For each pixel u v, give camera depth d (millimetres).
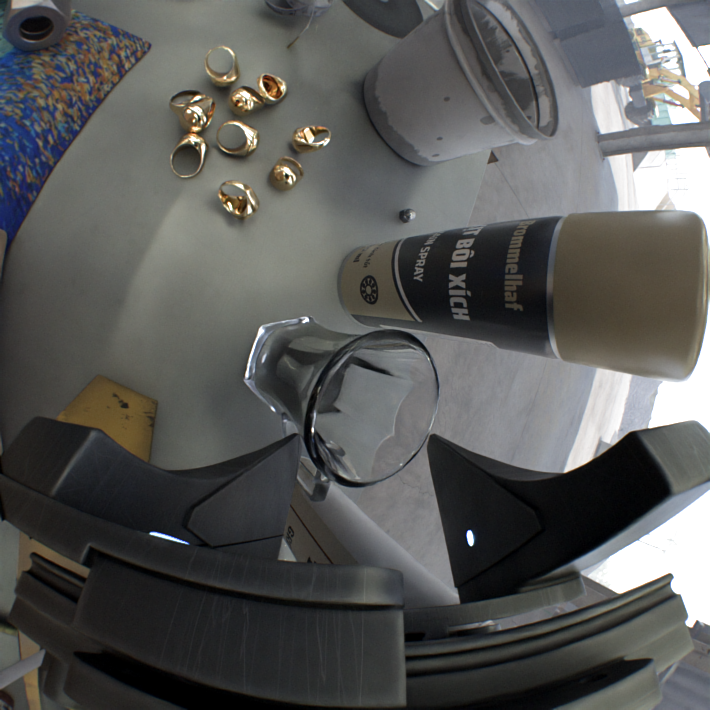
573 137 2636
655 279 59
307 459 212
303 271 191
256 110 142
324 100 171
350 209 202
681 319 54
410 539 1790
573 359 97
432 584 103
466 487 86
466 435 1906
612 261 69
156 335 145
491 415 2070
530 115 173
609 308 72
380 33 179
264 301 179
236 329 172
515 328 108
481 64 109
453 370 1677
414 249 149
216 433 174
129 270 130
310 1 129
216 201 150
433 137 179
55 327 110
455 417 1781
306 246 188
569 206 2583
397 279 155
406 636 62
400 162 219
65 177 96
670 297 56
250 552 74
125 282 130
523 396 2383
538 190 2068
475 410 1912
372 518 1517
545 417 2907
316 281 197
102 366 129
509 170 1760
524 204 1934
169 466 158
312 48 153
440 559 2145
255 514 80
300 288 192
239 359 176
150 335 143
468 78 119
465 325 130
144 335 141
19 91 61
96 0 62
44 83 68
